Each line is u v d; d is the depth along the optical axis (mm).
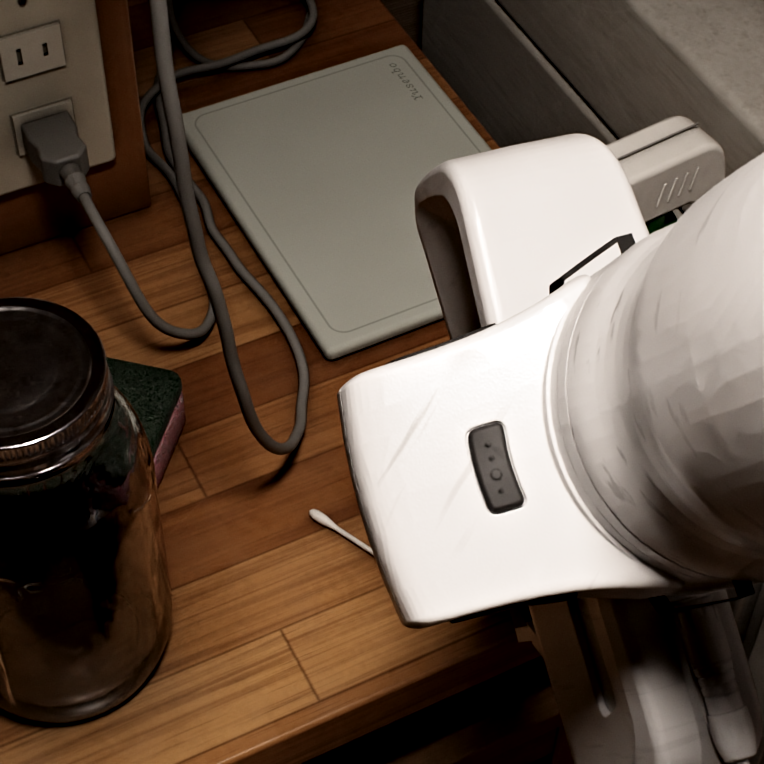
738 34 859
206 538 771
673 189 683
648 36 873
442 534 402
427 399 406
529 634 561
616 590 409
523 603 404
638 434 365
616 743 484
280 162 923
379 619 745
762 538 344
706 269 322
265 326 857
